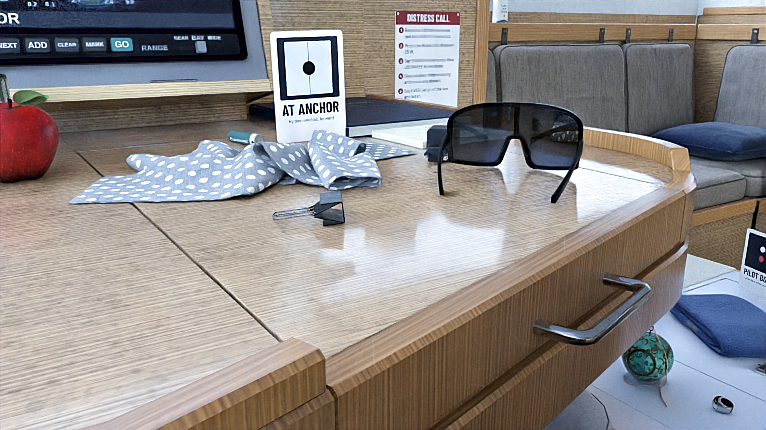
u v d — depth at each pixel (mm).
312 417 246
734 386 1010
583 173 637
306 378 240
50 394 251
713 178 2186
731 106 2751
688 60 2816
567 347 426
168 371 268
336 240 434
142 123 931
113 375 265
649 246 519
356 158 627
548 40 2467
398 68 1224
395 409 287
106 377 263
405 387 290
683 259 607
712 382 1021
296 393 237
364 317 319
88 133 874
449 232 452
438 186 559
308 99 801
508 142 651
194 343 292
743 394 988
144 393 252
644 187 581
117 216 489
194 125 948
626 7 2863
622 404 960
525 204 524
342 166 584
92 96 803
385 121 867
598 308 472
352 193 558
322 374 246
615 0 2816
